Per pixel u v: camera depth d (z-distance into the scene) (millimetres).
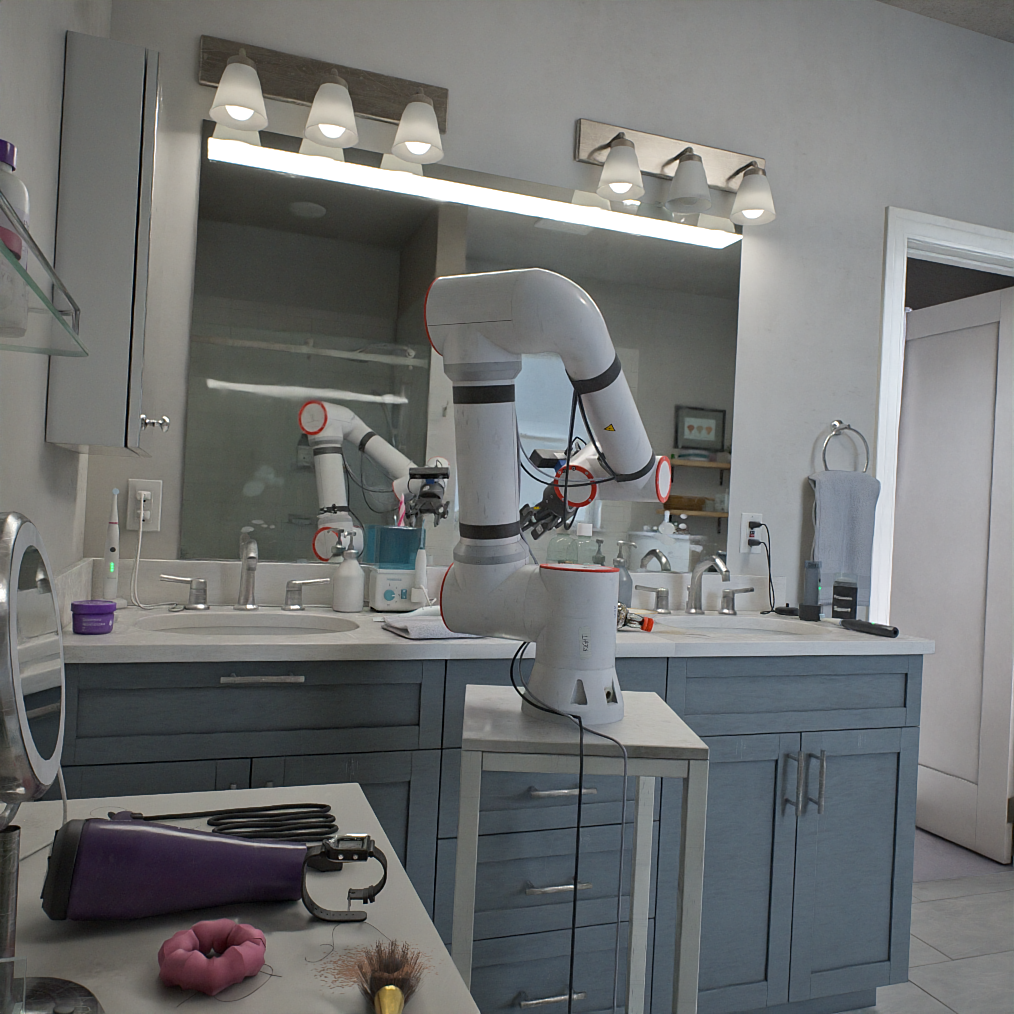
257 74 1961
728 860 1817
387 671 1558
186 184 1933
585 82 2260
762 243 2452
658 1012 1755
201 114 1942
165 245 1920
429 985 690
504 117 2186
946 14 2629
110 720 1411
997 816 2992
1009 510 3006
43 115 1234
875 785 1946
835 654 1865
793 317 2491
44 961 697
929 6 2593
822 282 2524
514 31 2192
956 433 3233
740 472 2436
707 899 1800
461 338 1195
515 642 1617
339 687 1537
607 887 1721
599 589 1196
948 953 2341
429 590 2112
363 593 1963
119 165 1396
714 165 2370
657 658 1744
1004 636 3000
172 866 761
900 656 1956
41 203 1252
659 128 2336
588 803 1701
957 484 3219
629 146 2160
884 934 1960
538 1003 1618
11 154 695
